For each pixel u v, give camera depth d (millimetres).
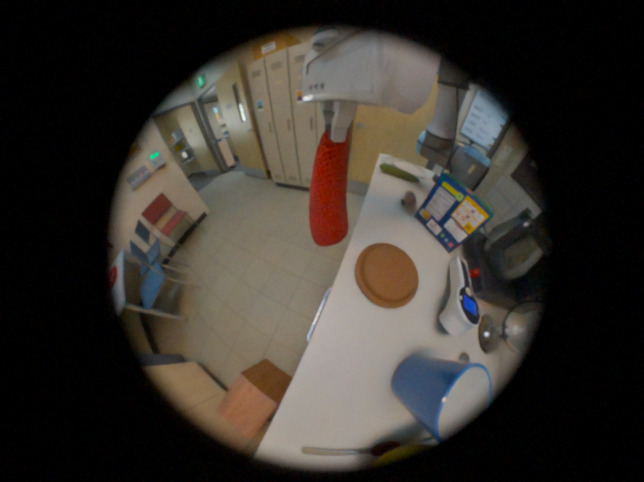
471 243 193
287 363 722
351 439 59
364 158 1363
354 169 1535
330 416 82
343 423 75
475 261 170
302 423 74
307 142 1173
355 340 142
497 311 133
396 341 138
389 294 158
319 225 227
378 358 127
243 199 1806
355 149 1297
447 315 125
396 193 331
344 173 179
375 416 79
